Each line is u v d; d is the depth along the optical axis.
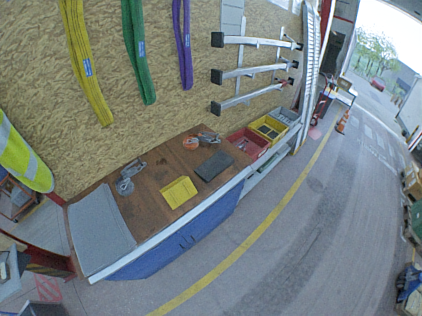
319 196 1.607
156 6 0.386
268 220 1.447
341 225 1.313
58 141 0.437
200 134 0.908
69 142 0.483
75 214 0.527
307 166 1.938
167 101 0.755
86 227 0.500
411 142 2.312
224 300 0.931
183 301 0.914
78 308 0.622
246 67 0.902
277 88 1.334
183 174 0.748
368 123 3.109
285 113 1.727
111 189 0.669
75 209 0.544
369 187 1.630
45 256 0.681
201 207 0.666
